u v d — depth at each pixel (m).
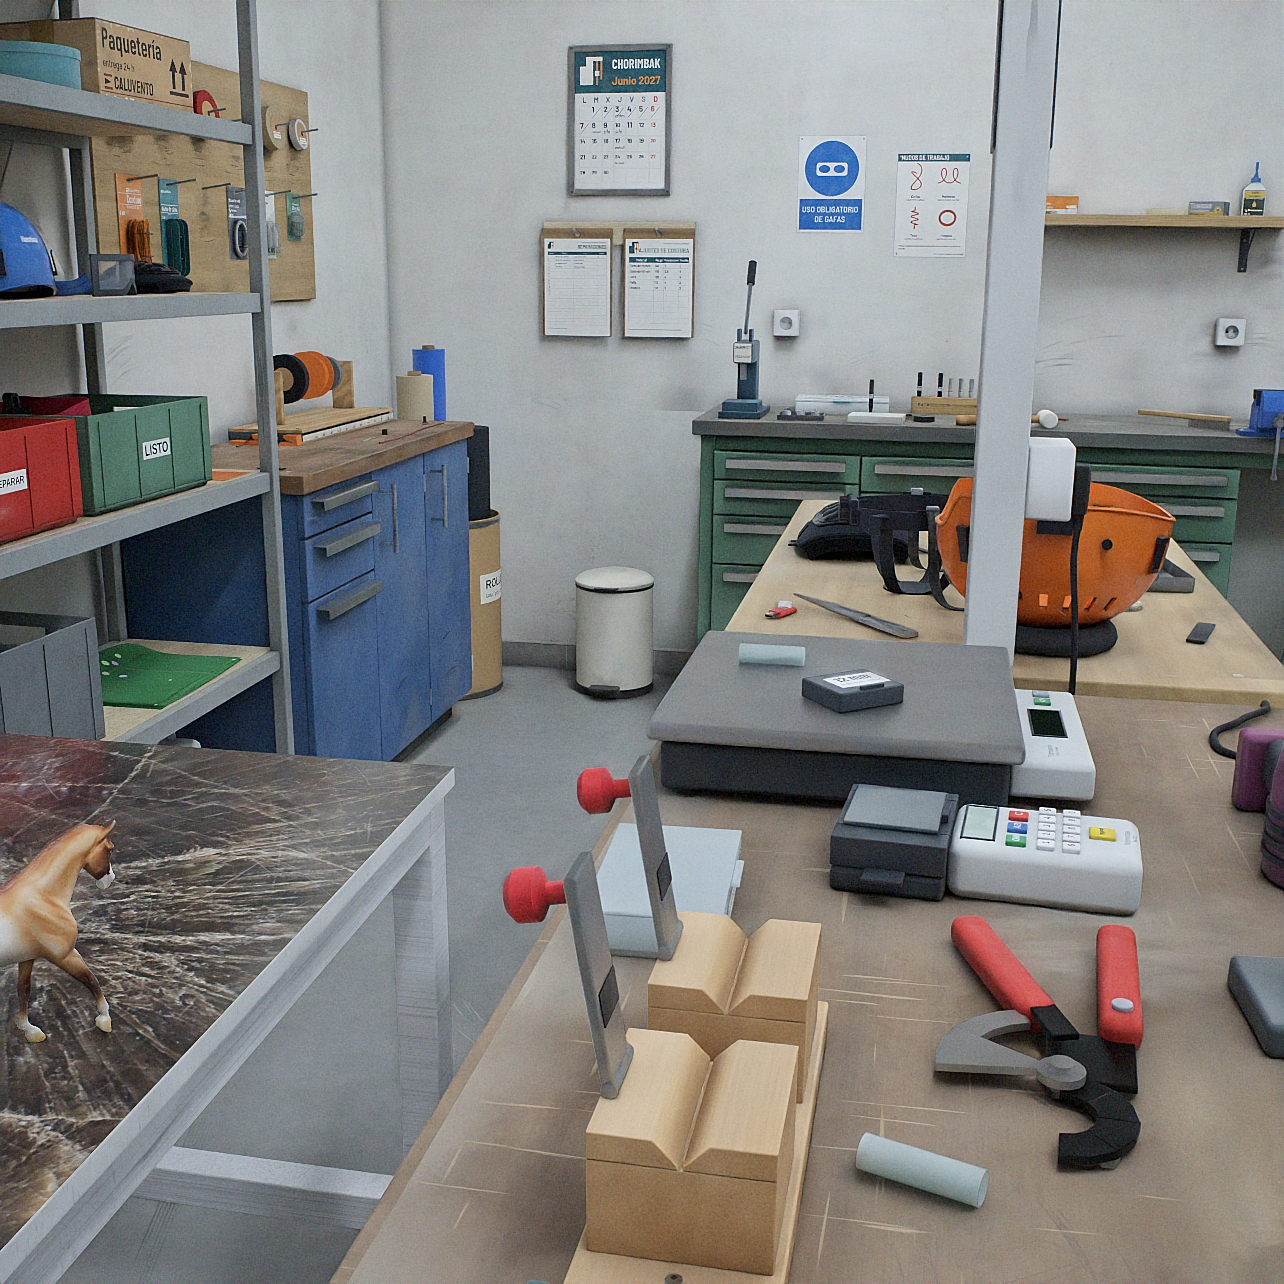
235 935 1.202
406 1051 1.653
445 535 3.964
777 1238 0.604
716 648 1.391
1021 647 1.632
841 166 4.284
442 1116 0.737
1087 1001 0.858
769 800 1.184
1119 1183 0.684
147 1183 1.773
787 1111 0.615
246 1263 1.927
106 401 2.776
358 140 4.345
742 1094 0.622
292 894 1.282
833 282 4.374
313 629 3.132
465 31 4.405
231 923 1.224
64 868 1.008
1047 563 1.571
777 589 1.968
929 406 4.225
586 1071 0.780
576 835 3.419
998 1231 0.650
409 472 3.660
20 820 1.446
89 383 2.975
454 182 4.528
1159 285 4.190
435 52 4.439
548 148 4.444
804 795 1.163
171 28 3.255
